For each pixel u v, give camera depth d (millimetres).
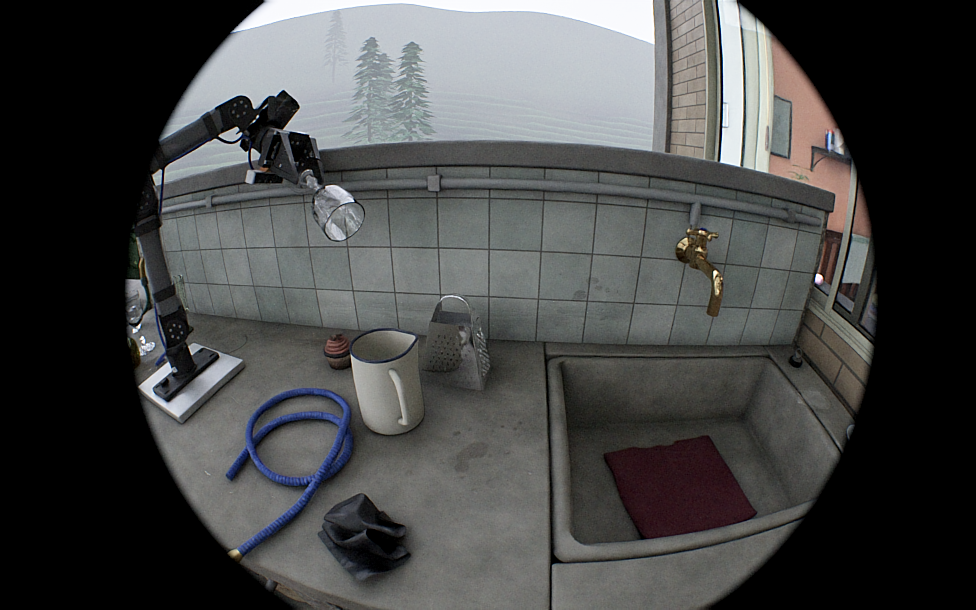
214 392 565
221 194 714
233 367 626
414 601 292
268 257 773
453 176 680
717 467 632
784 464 564
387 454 500
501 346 789
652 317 766
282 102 578
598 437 765
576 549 363
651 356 757
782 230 658
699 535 355
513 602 299
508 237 721
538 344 798
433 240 733
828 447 439
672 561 327
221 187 707
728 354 747
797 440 540
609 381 751
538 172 667
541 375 696
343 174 688
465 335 628
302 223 735
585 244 715
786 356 720
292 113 608
